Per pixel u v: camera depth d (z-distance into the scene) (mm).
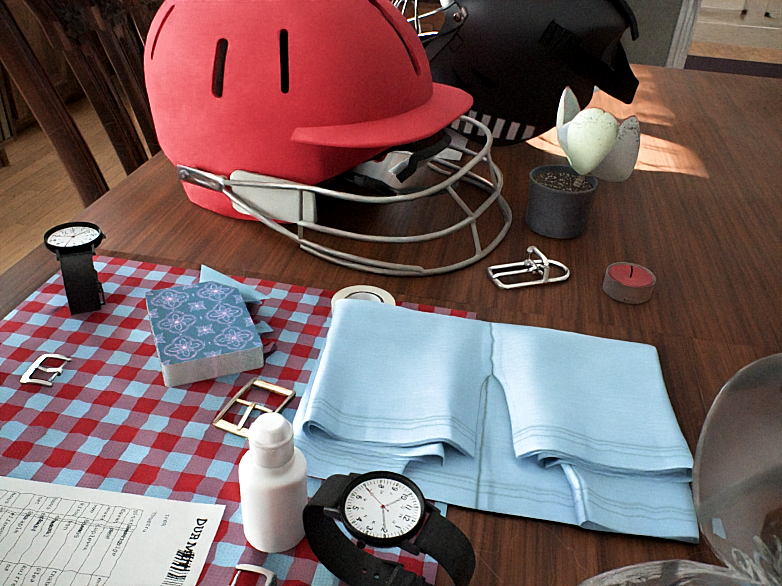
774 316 548
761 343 516
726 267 610
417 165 582
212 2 566
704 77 1137
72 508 358
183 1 585
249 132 573
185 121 602
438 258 596
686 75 1142
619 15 756
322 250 571
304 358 471
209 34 562
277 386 441
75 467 382
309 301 529
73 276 460
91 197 765
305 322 505
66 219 2236
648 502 378
